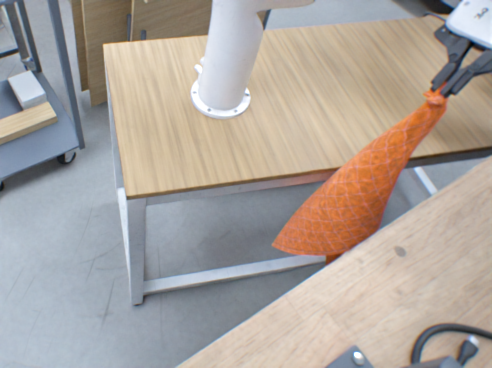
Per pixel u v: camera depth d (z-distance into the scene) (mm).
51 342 1207
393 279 448
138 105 802
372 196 642
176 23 1409
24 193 1513
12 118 1503
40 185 1537
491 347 409
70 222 1448
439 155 762
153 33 1388
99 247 1394
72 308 1268
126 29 1455
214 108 788
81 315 1256
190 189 695
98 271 1343
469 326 413
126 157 723
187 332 1237
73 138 1503
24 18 1489
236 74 709
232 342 403
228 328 1248
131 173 703
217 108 785
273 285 1335
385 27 990
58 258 1365
